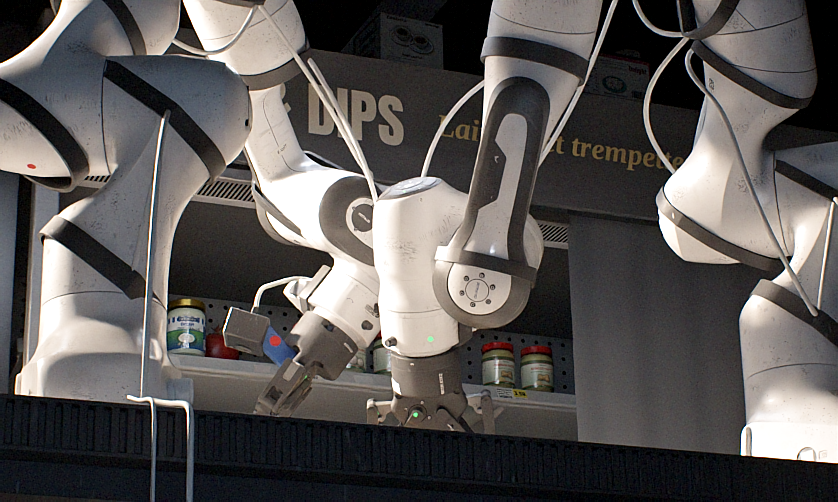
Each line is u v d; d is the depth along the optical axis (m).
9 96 1.878
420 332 2.240
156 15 1.982
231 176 3.466
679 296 3.747
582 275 3.684
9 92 1.881
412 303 2.233
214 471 1.659
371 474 1.685
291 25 2.291
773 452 2.016
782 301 2.072
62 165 1.904
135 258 1.818
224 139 1.896
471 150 3.636
